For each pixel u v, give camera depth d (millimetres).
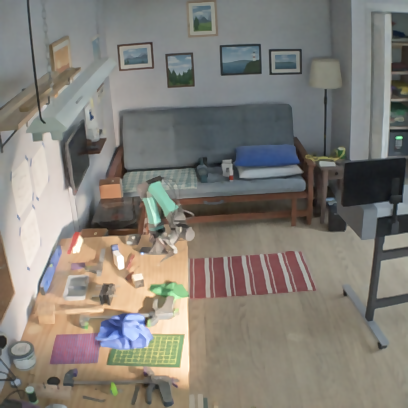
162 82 5405
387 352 3275
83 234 3298
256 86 5449
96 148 3748
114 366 2084
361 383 3036
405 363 3150
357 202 2905
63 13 3372
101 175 4695
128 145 5309
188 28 5164
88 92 1851
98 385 1978
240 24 5181
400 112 5124
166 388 1913
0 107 2194
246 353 3405
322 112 5577
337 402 2909
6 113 1957
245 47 5270
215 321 3753
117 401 1893
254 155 4896
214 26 5166
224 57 5308
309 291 4026
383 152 4764
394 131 5256
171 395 1878
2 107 2053
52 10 3079
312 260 4450
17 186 2398
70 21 3589
